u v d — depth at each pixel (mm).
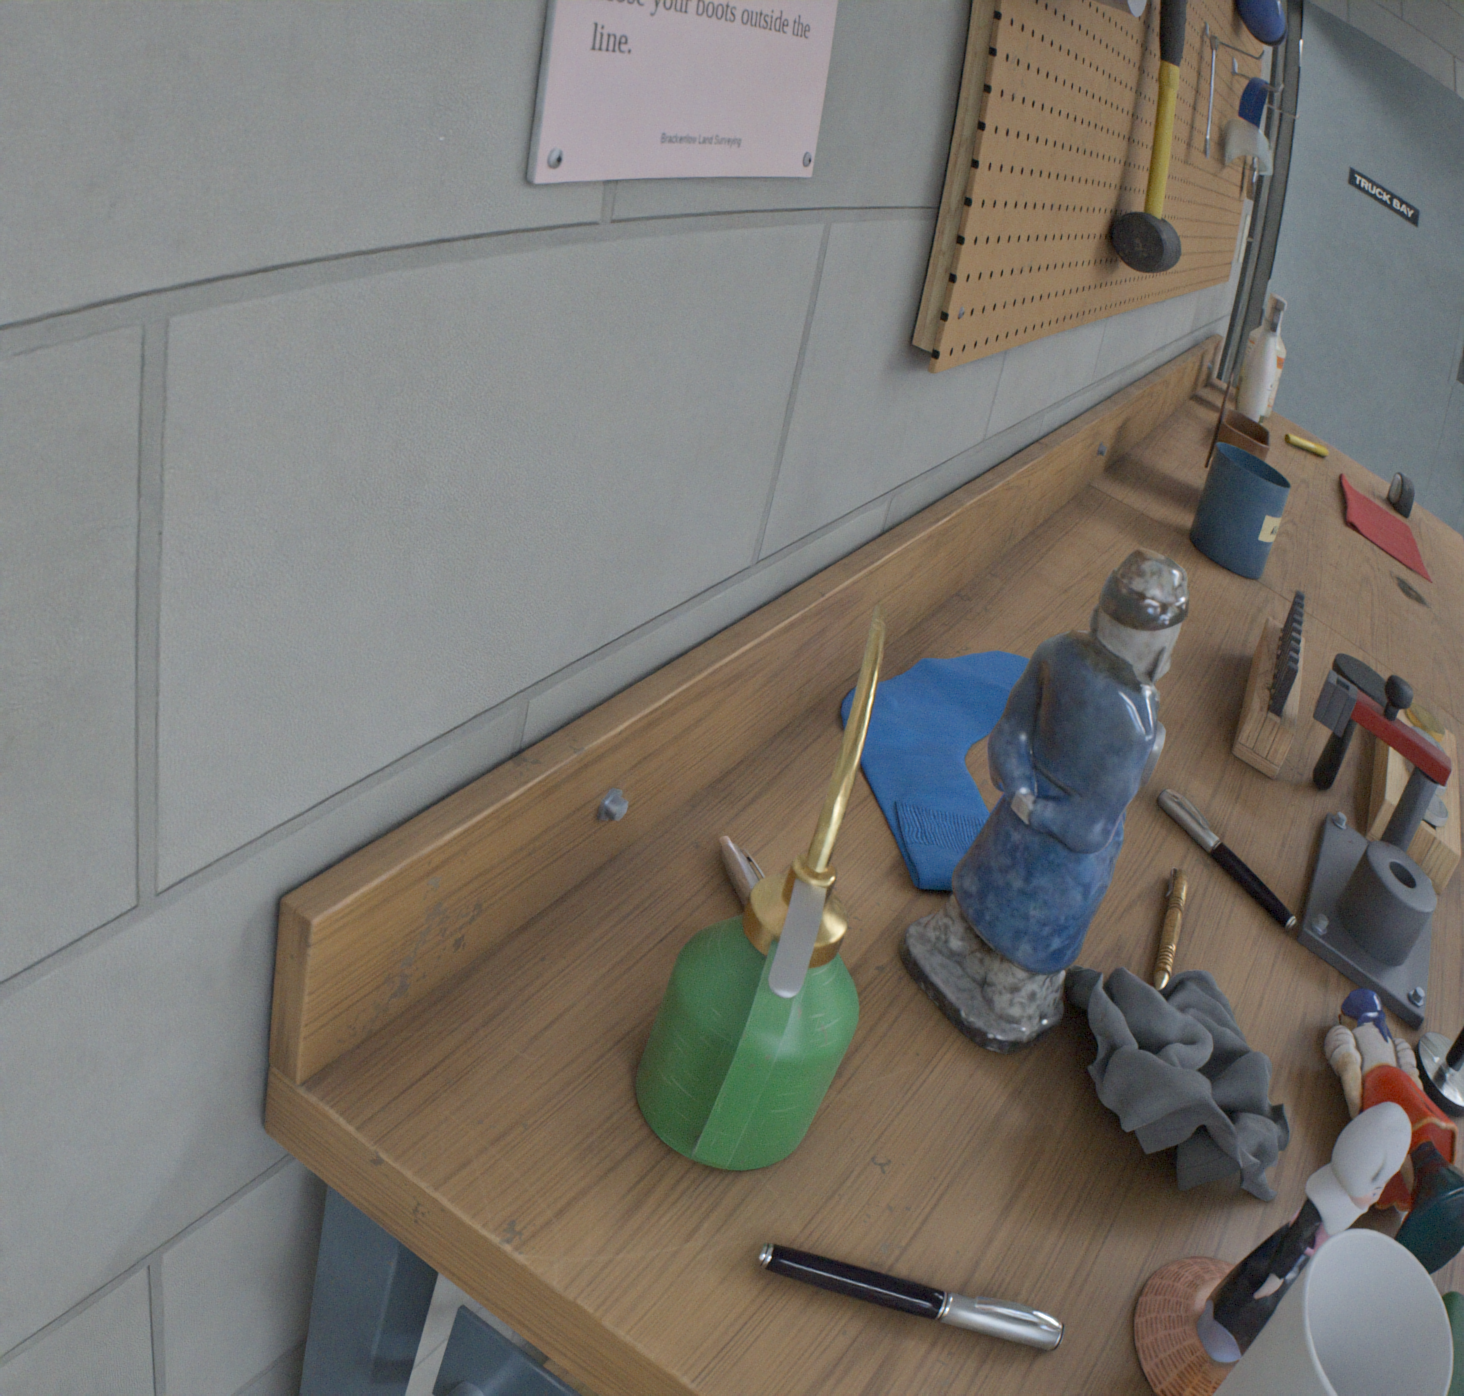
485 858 570
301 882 516
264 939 518
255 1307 697
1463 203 1899
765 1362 460
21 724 368
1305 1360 296
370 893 513
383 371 401
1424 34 1724
